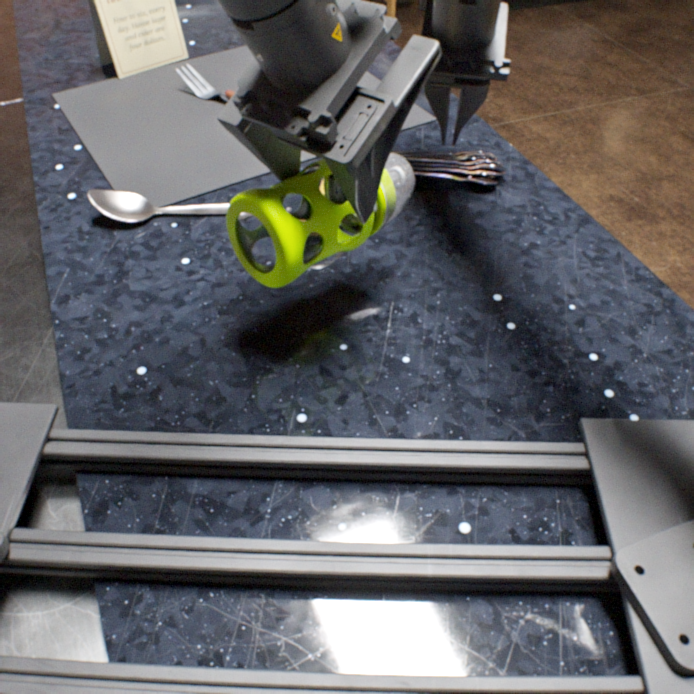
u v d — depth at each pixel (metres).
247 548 0.372
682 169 2.681
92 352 0.502
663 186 2.589
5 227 0.634
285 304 0.540
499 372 0.492
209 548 0.372
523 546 0.374
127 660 0.348
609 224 2.406
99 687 0.319
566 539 0.399
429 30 0.575
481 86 0.569
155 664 0.346
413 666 0.348
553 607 0.370
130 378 0.484
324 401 0.471
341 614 0.367
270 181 0.664
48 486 0.437
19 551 0.368
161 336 0.514
